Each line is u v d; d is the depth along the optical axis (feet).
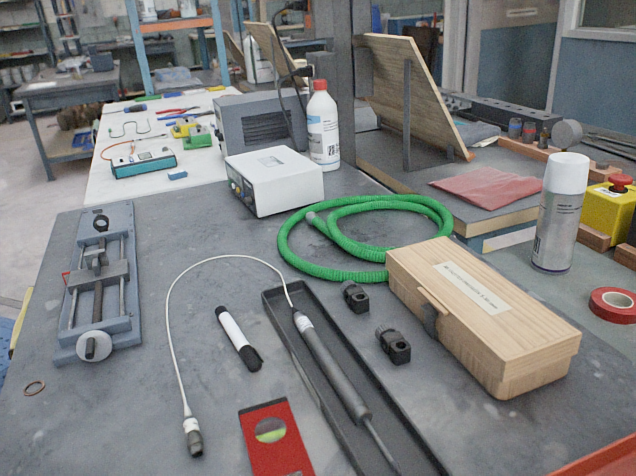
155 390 1.787
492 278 1.937
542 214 2.533
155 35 22.748
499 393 1.596
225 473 1.449
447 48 12.207
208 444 1.550
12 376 1.910
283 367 1.850
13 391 1.832
